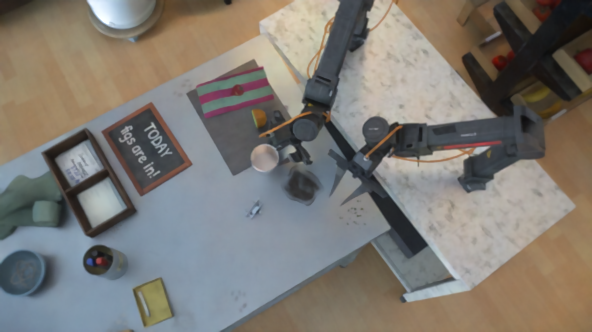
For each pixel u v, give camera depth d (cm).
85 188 138.1
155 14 246.5
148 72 249.7
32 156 141.4
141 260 132.8
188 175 140.0
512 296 217.8
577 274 220.8
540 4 184.3
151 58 252.1
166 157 140.9
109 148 142.3
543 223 143.1
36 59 251.6
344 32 117.2
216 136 143.2
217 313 128.8
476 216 143.6
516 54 192.8
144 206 137.2
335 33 117.5
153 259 132.9
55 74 249.1
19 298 129.7
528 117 106.5
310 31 161.7
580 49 183.8
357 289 218.3
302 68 157.7
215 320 128.3
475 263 139.6
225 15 259.9
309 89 119.6
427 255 201.2
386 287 218.7
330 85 118.6
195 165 140.9
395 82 156.4
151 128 143.5
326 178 139.9
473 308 216.2
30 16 259.1
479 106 154.0
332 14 163.7
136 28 244.0
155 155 141.1
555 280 220.0
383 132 112.5
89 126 144.3
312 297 217.2
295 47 159.9
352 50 158.6
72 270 131.9
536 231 142.4
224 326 127.9
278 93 147.8
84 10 260.4
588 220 228.2
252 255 133.3
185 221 136.0
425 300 217.1
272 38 160.9
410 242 192.6
